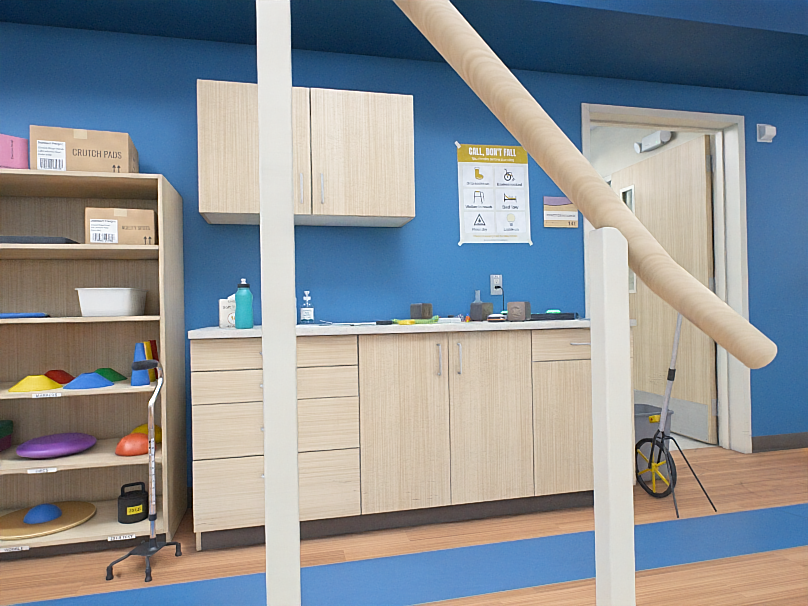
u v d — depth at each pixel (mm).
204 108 2394
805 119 3578
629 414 601
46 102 2535
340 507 2238
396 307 2917
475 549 2138
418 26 567
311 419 2214
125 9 2413
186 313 2669
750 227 3466
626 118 3315
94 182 2263
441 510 2414
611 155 4944
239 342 2151
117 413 2583
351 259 2863
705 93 3396
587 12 2509
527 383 2440
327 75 2843
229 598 1806
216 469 2126
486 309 2639
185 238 2671
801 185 3565
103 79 2592
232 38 2686
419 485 2318
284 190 516
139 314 2433
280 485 512
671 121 3384
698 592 1789
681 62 3046
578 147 3184
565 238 3158
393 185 2591
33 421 2500
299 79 2809
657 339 4137
